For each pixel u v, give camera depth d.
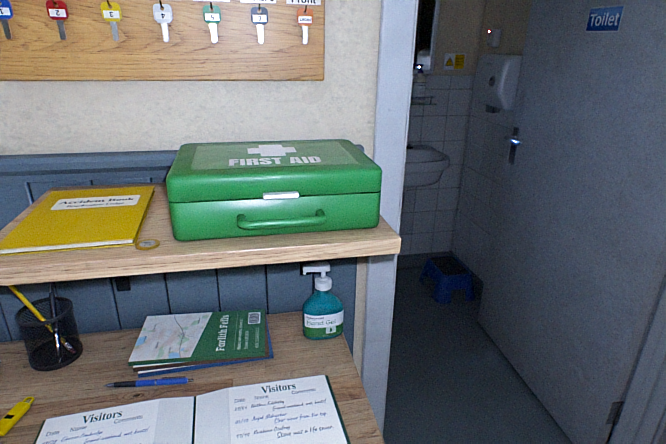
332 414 0.665
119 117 0.736
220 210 0.548
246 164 0.577
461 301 2.640
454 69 2.560
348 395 0.714
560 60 1.682
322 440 0.621
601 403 1.551
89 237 0.540
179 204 0.535
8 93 0.690
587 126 1.558
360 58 0.781
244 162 0.586
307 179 0.556
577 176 1.619
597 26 1.489
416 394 1.943
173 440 0.617
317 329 0.831
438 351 2.213
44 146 0.729
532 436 1.747
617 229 1.446
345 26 0.755
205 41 0.703
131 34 0.678
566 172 1.677
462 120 2.688
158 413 0.657
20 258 0.509
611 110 1.449
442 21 2.447
